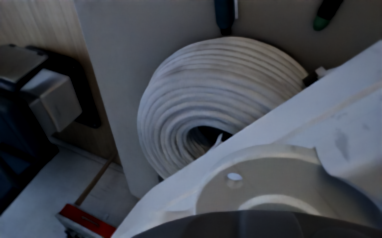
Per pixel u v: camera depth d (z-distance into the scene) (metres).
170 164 0.243
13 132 1.477
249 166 0.078
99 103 1.891
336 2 0.141
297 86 0.163
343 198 0.074
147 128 0.218
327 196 0.075
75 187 2.281
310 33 0.166
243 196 0.084
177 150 0.231
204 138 0.256
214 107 0.167
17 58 1.498
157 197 0.153
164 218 0.096
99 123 2.068
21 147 1.609
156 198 0.153
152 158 0.250
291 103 0.119
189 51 0.187
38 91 1.628
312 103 0.103
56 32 1.566
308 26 0.163
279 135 0.102
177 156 0.235
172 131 0.210
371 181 0.061
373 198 0.063
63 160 2.496
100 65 0.277
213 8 0.182
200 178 0.127
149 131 0.218
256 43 0.173
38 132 1.578
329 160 0.068
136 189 0.467
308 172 0.074
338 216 0.077
